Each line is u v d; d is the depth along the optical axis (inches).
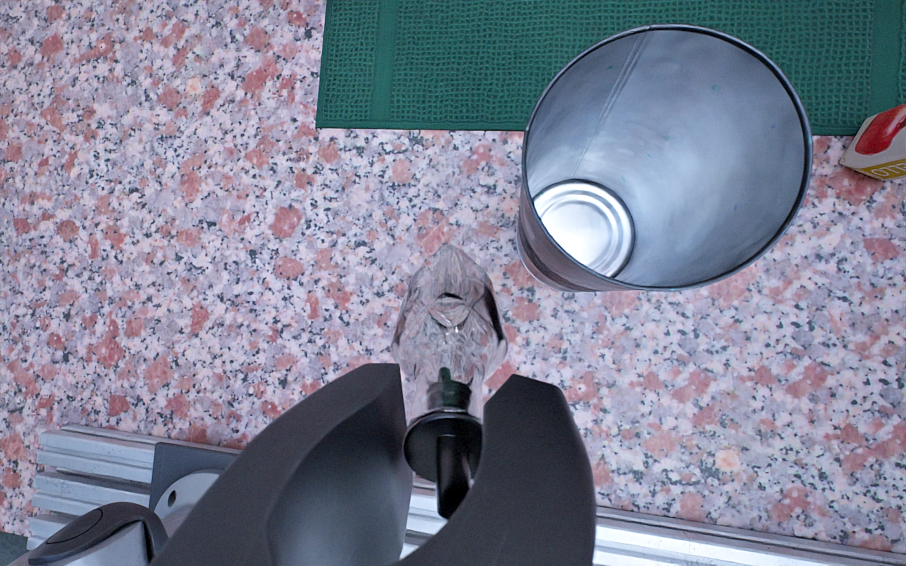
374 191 14.76
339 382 4.90
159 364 15.82
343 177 14.97
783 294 12.51
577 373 13.36
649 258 10.95
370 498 4.72
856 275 12.23
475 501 3.04
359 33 15.00
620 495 12.98
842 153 12.43
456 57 14.37
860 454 12.00
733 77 6.26
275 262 15.24
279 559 3.08
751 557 11.27
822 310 12.33
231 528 2.93
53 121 17.15
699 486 12.63
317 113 15.12
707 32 5.80
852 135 12.36
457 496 5.03
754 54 5.70
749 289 12.67
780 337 12.47
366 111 14.81
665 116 8.17
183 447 13.95
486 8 14.28
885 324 12.05
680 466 12.75
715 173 7.92
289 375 14.95
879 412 11.97
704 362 12.77
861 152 11.49
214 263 15.64
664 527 12.29
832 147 12.48
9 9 17.80
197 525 2.97
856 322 12.17
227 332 15.42
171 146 16.19
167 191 16.12
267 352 15.13
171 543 2.85
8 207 17.31
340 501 4.20
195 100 16.11
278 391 14.99
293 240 15.17
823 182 12.48
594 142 10.31
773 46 12.76
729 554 11.36
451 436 5.50
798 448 12.26
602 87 7.48
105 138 16.70
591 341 13.34
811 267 12.43
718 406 12.65
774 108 5.96
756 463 12.42
